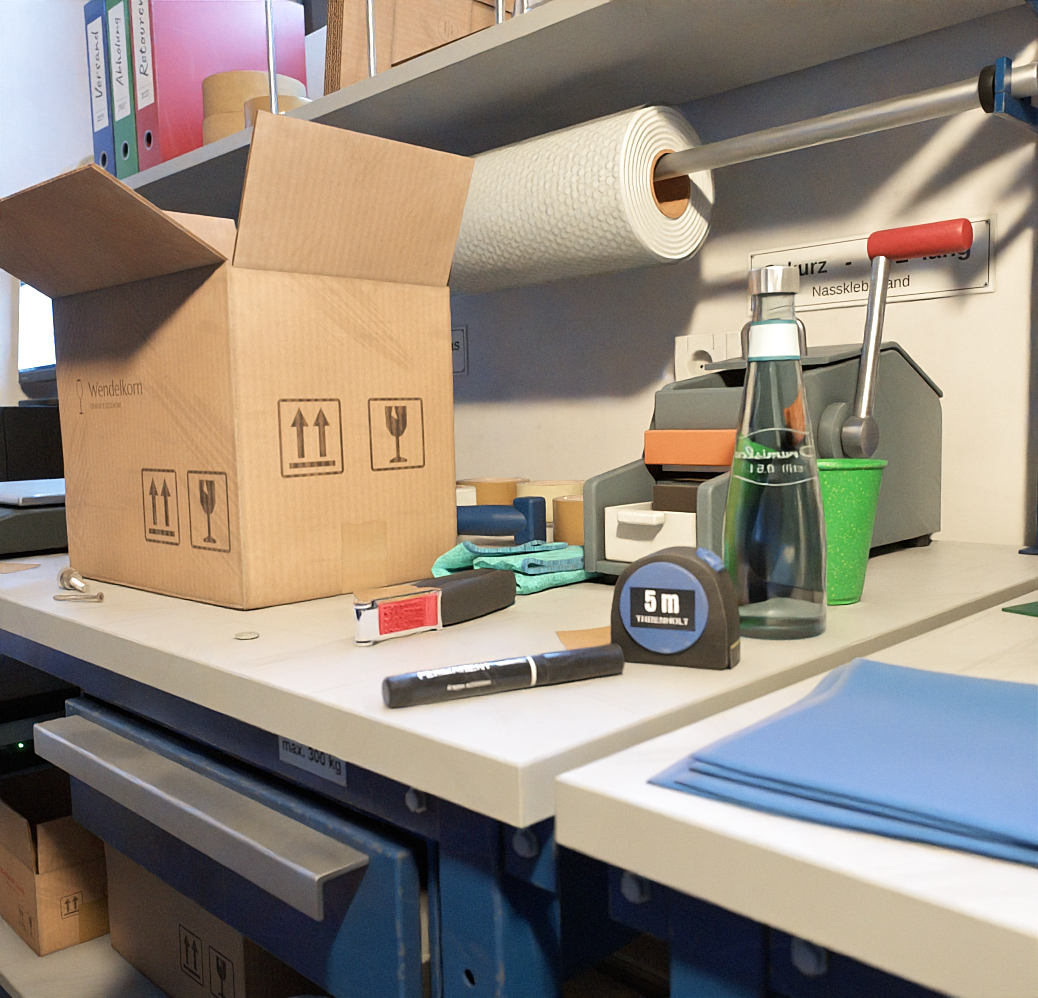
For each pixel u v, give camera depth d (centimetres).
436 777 47.8
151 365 86.6
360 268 85.7
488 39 108.7
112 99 176.2
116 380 91.2
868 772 39.7
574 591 85.3
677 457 88.5
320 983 60.1
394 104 127.1
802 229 122.8
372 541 88.3
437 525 93.8
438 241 90.3
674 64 115.0
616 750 48.2
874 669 52.0
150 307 85.7
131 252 81.6
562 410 153.0
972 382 110.1
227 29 173.2
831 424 88.2
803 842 35.3
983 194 107.8
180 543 85.6
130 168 173.6
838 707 48.1
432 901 54.5
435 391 92.9
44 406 187.1
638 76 118.8
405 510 90.8
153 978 141.5
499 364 161.8
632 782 41.4
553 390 153.9
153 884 139.3
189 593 85.2
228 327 77.7
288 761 62.1
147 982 142.1
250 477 79.4
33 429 185.9
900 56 112.8
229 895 67.3
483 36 109.1
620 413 145.1
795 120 122.3
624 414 144.6
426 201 87.6
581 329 149.0
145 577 90.3
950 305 111.1
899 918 31.8
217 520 81.1
